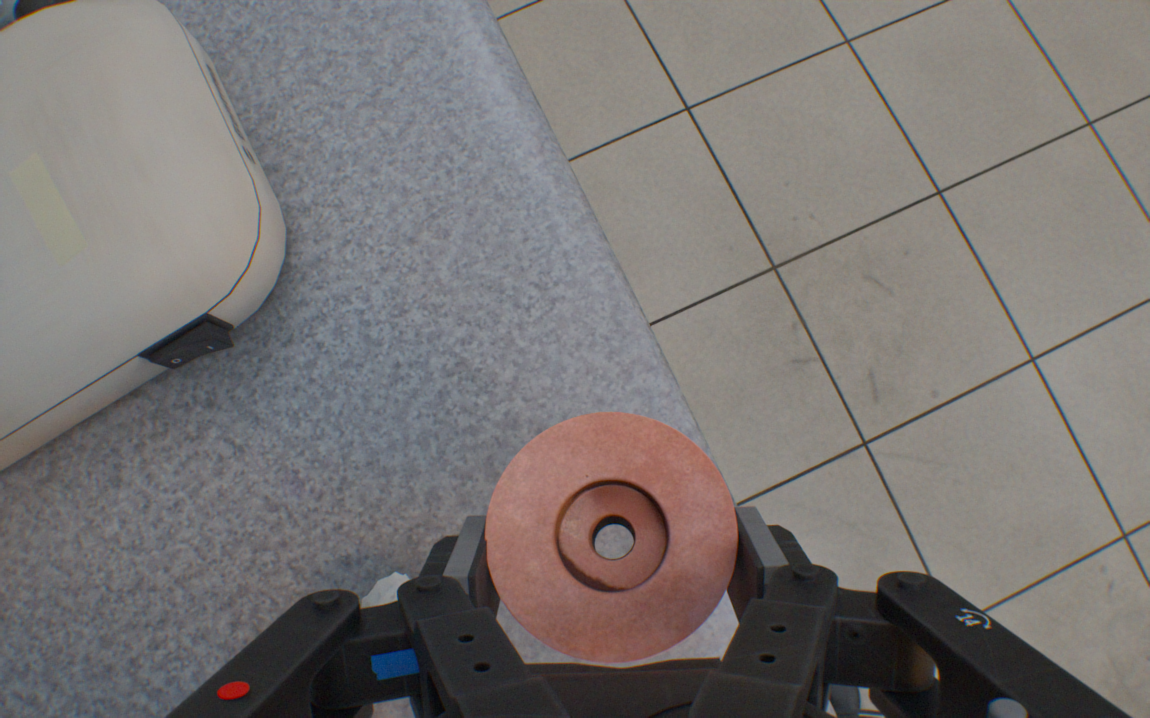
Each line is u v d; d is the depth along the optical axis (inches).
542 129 11.36
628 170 48.96
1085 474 43.56
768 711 3.60
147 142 9.47
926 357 45.53
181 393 10.99
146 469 10.84
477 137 11.32
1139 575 42.30
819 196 47.74
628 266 47.87
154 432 10.92
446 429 10.60
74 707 10.31
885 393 45.36
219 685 4.46
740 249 47.53
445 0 11.78
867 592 5.73
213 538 10.59
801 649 4.31
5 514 10.89
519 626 10.08
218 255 9.55
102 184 9.32
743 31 50.08
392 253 11.10
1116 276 45.42
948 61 48.68
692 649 9.86
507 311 10.82
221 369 11.01
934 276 46.33
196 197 9.43
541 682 3.96
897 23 49.41
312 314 11.04
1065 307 45.36
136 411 11.00
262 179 10.63
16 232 9.32
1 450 9.98
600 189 48.88
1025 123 47.56
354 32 11.80
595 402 10.51
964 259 46.36
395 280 11.03
